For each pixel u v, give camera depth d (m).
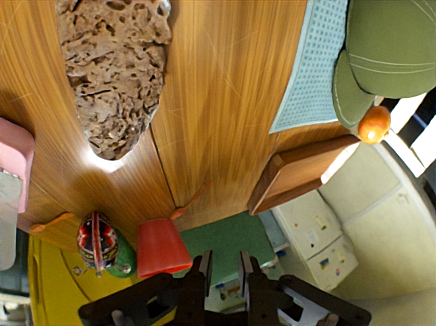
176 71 0.116
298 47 0.126
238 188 0.314
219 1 0.083
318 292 0.064
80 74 0.078
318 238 1.715
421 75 0.077
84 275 0.466
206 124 0.168
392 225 1.104
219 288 1.830
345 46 0.135
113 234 0.193
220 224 0.649
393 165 1.072
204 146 0.193
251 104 0.167
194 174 0.228
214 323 0.052
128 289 0.068
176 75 0.118
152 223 0.289
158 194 0.236
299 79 0.158
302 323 0.058
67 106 0.098
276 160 0.253
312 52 0.134
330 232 1.757
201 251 0.589
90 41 0.066
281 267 2.152
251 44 0.116
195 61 0.115
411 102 0.248
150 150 0.168
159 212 0.281
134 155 0.165
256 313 0.052
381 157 1.201
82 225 0.174
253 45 0.117
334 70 0.154
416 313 0.411
